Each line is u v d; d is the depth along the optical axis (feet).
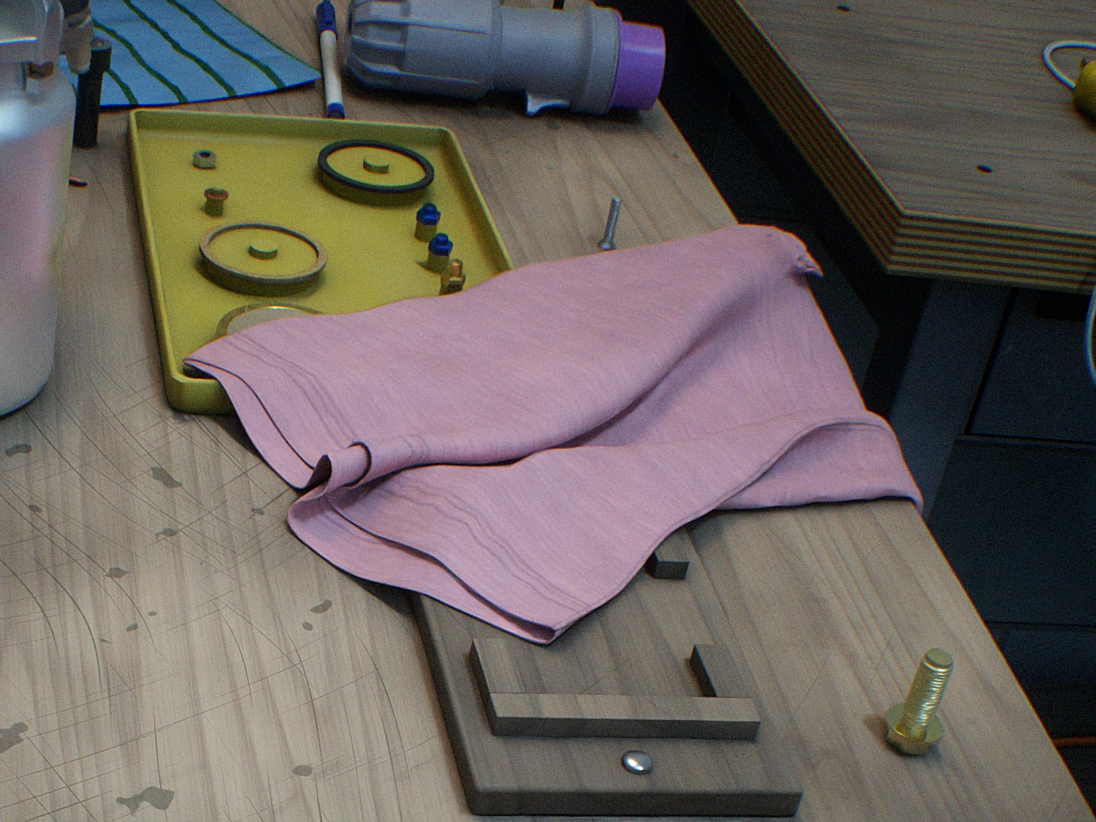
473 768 2.231
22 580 2.444
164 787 2.208
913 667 2.536
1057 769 2.423
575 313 2.942
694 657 2.399
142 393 2.780
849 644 2.554
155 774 2.222
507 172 3.447
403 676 2.396
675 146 3.628
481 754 2.248
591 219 3.352
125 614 2.419
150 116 3.345
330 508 2.617
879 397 3.886
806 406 2.951
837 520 2.764
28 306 2.601
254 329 2.831
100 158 3.303
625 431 2.841
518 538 2.500
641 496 2.596
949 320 3.716
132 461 2.656
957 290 3.676
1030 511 6.373
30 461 2.630
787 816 2.297
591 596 2.465
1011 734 2.462
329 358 2.795
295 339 2.822
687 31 4.856
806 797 2.325
